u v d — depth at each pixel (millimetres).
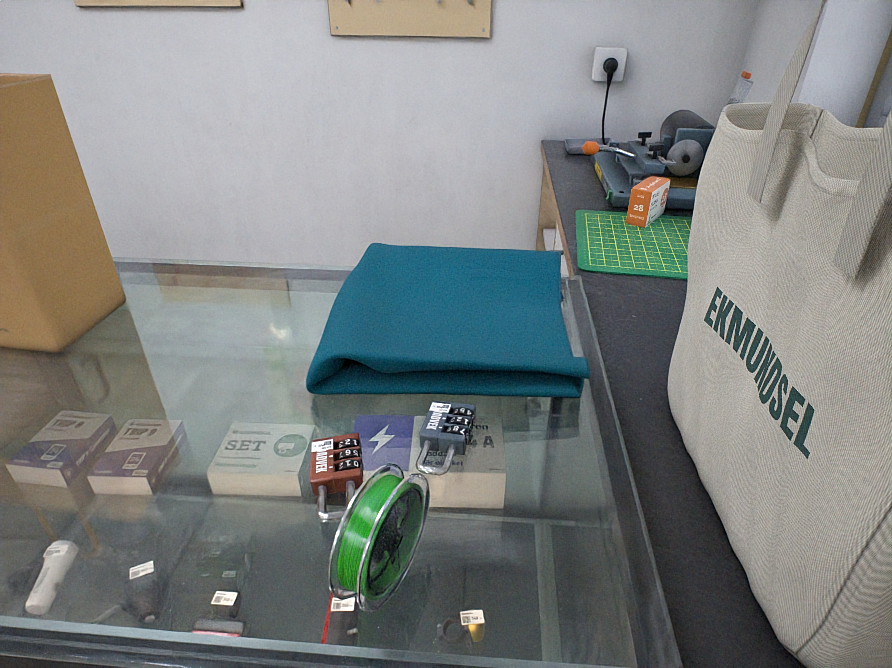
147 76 1733
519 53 1625
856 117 1304
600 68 1586
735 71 1609
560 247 1271
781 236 434
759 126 531
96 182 1932
